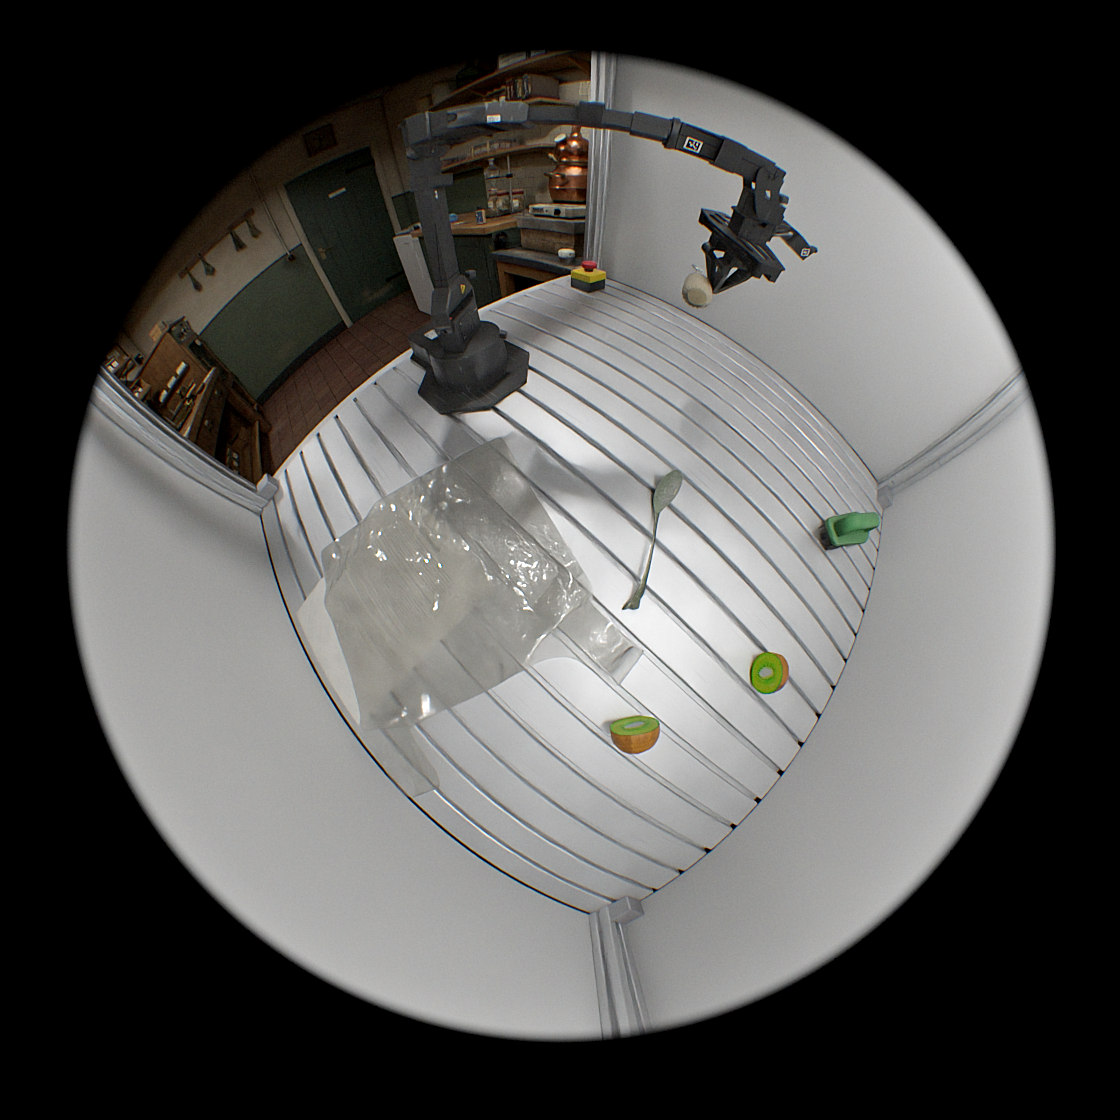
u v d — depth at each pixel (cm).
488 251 80.1
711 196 19.9
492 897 15.2
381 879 9.7
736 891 10.9
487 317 50.2
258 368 129.2
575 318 49.3
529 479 37.4
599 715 28.7
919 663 13.3
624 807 24.9
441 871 15.7
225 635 16.1
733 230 13.7
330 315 158.3
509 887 18.3
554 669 30.3
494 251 78.3
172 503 12.0
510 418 40.6
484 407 40.3
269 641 23.6
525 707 29.0
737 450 39.0
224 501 25.8
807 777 19.6
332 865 7.4
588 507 35.9
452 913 10.0
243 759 8.8
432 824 22.7
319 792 14.2
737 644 30.6
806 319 30.5
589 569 33.6
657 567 33.6
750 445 40.3
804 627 30.7
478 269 94.7
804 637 30.3
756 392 44.2
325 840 9.5
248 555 28.0
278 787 10.2
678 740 28.3
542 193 72.1
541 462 37.8
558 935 11.3
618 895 18.8
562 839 23.2
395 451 40.4
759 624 31.2
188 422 45.0
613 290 54.9
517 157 48.3
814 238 13.8
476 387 40.3
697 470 37.7
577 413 40.5
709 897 12.4
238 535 27.2
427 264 109.3
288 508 36.7
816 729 25.1
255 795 7.0
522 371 42.3
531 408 40.8
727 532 35.0
